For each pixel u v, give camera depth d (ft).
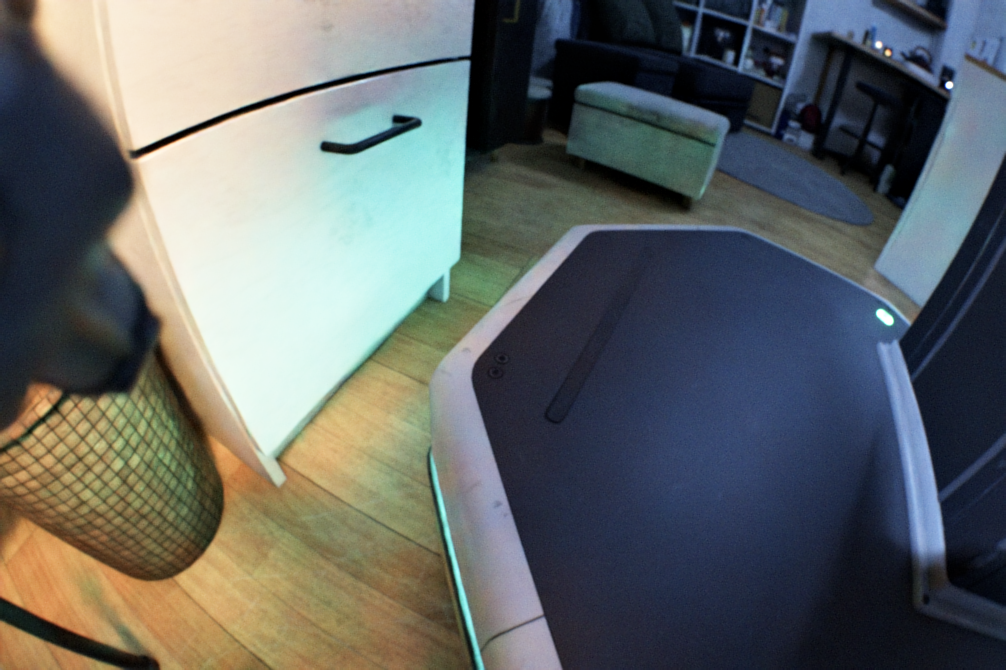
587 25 5.884
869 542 0.503
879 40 5.703
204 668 0.865
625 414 0.710
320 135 0.957
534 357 0.797
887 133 6.981
